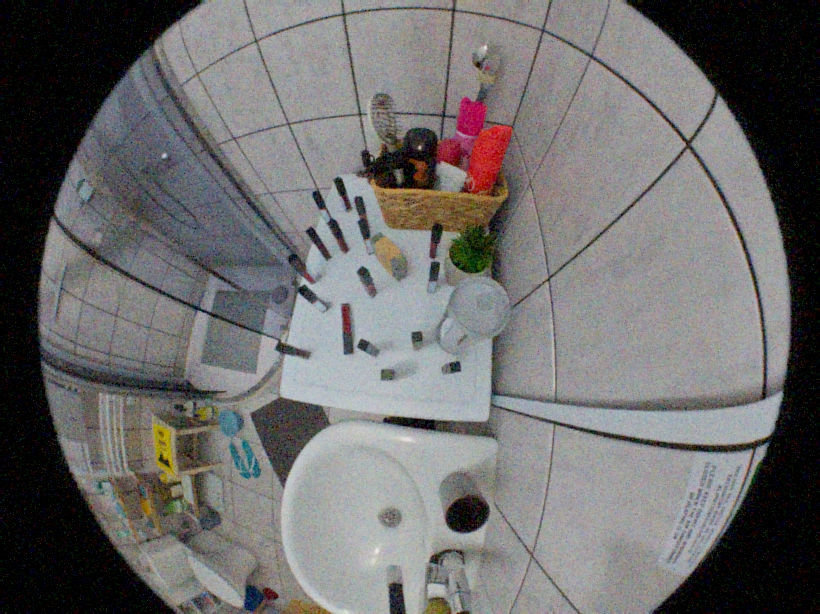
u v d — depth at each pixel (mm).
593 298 203
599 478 145
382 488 508
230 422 1129
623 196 148
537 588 143
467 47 252
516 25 179
